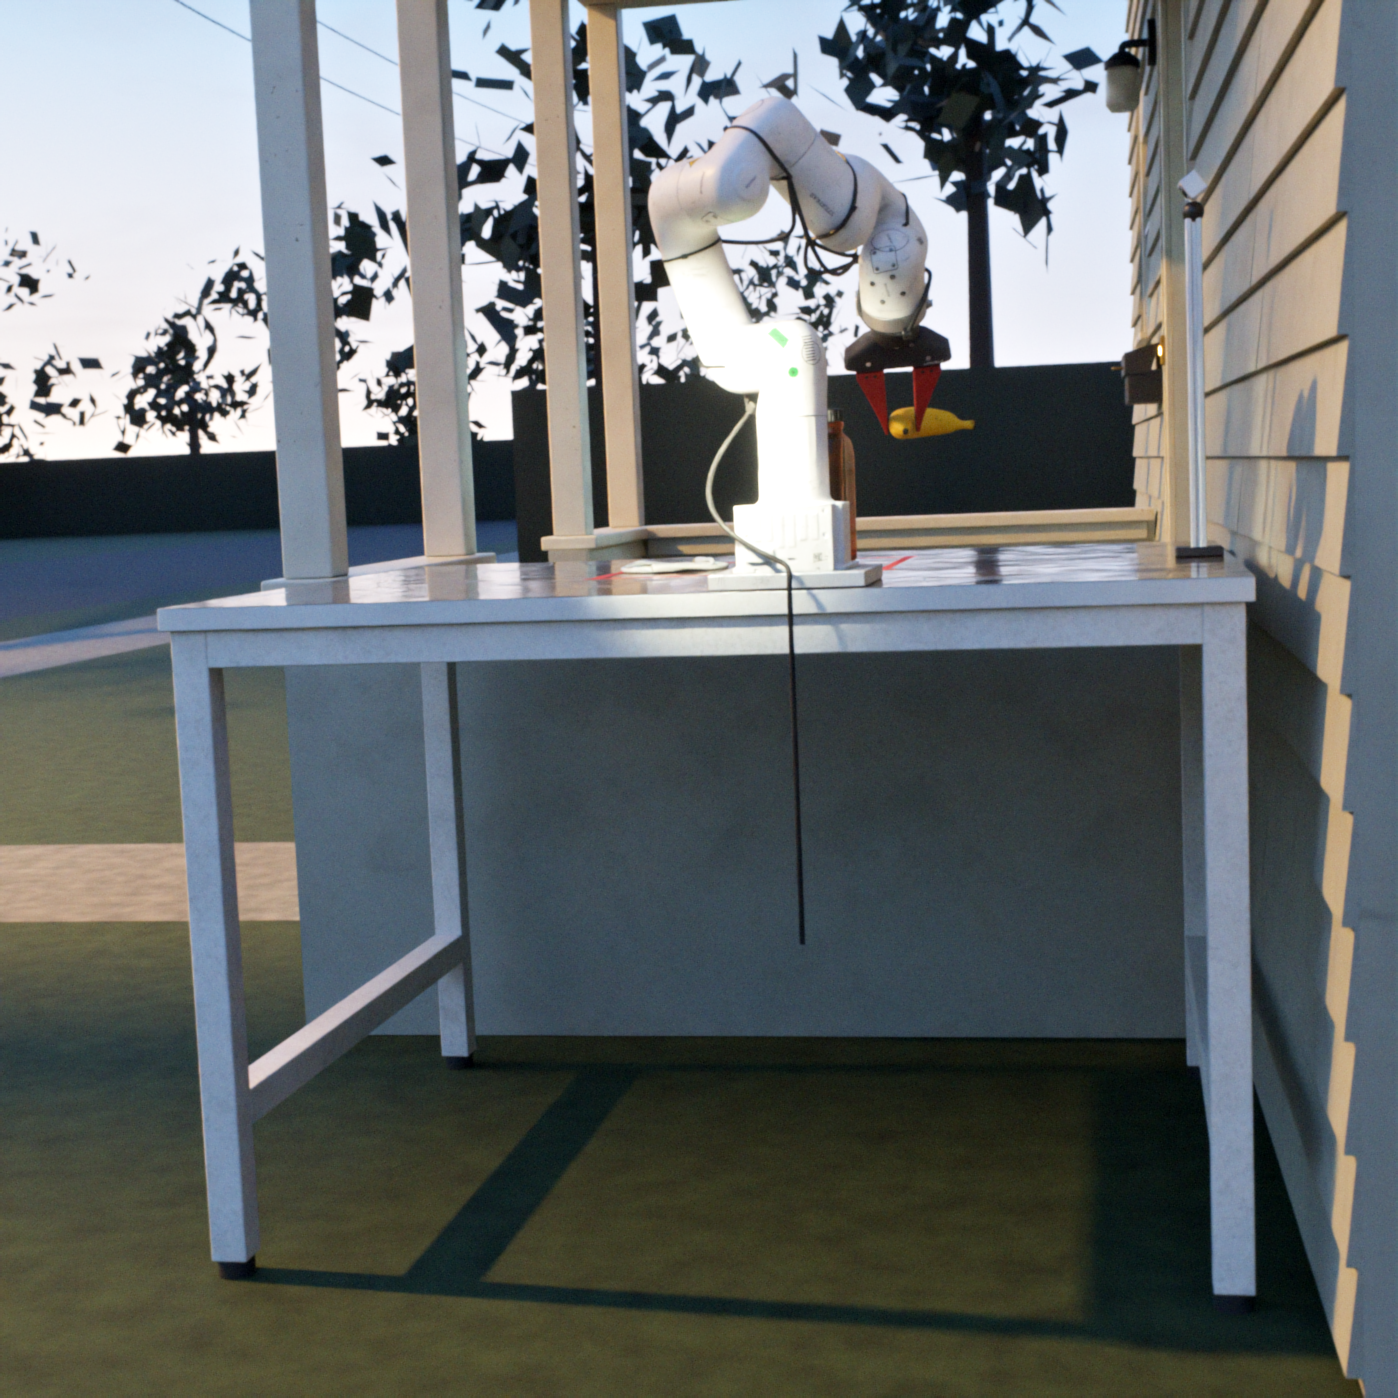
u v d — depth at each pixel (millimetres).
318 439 3611
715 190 2329
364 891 3680
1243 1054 2326
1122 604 2289
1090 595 2294
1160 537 5749
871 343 2563
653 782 3575
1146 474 6709
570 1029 3645
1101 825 3460
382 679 3633
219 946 2542
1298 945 2498
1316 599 2301
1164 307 5234
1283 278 2583
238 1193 2572
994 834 3490
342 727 3654
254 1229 2606
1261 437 2819
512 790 3617
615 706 3571
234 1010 2561
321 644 2476
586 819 3601
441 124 4359
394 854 3664
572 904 3621
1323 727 2254
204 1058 2562
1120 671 3428
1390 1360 2126
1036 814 3475
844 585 2355
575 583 2692
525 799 3615
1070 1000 3499
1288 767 2634
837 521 2382
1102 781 3452
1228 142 3215
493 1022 3667
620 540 5861
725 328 2479
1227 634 2281
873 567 2435
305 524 3631
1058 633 2315
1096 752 3448
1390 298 2018
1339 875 2130
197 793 2526
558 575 2931
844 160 2438
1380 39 1994
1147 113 6025
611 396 6253
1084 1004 3496
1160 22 5129
